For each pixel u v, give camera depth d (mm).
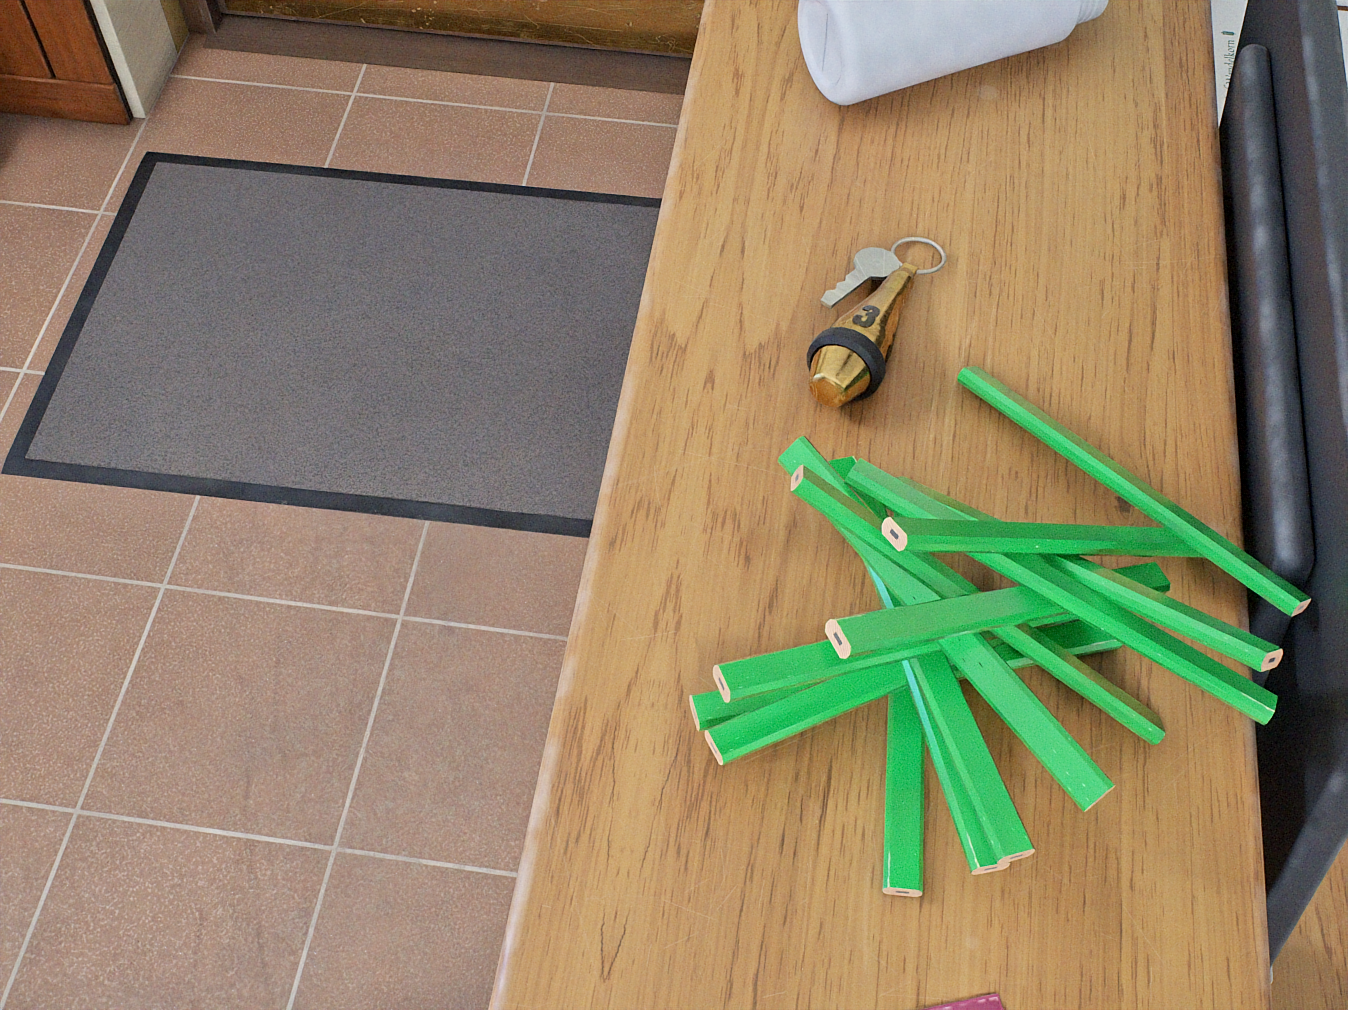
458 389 2119
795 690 617
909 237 772
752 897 589
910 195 793
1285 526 644
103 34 2298
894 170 803
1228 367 731
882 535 585
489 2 2445
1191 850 598
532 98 2447
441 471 2044
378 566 1970
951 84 838
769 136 817
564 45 2494
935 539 571
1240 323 755
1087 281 760
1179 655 586
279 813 1786
